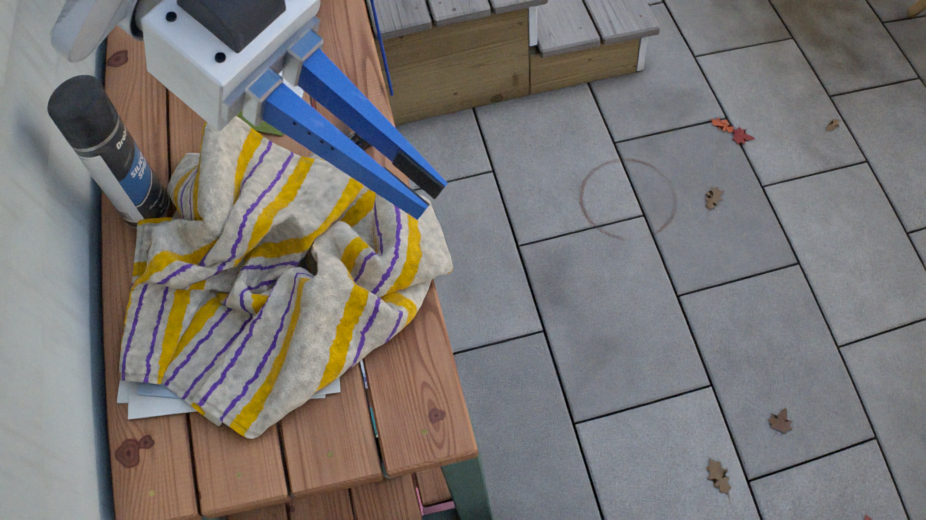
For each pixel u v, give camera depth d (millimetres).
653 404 1728
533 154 2054
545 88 2135
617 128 2077
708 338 1789
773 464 1643
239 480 833
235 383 862
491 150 2069
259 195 902
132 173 914
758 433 1678
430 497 1193
